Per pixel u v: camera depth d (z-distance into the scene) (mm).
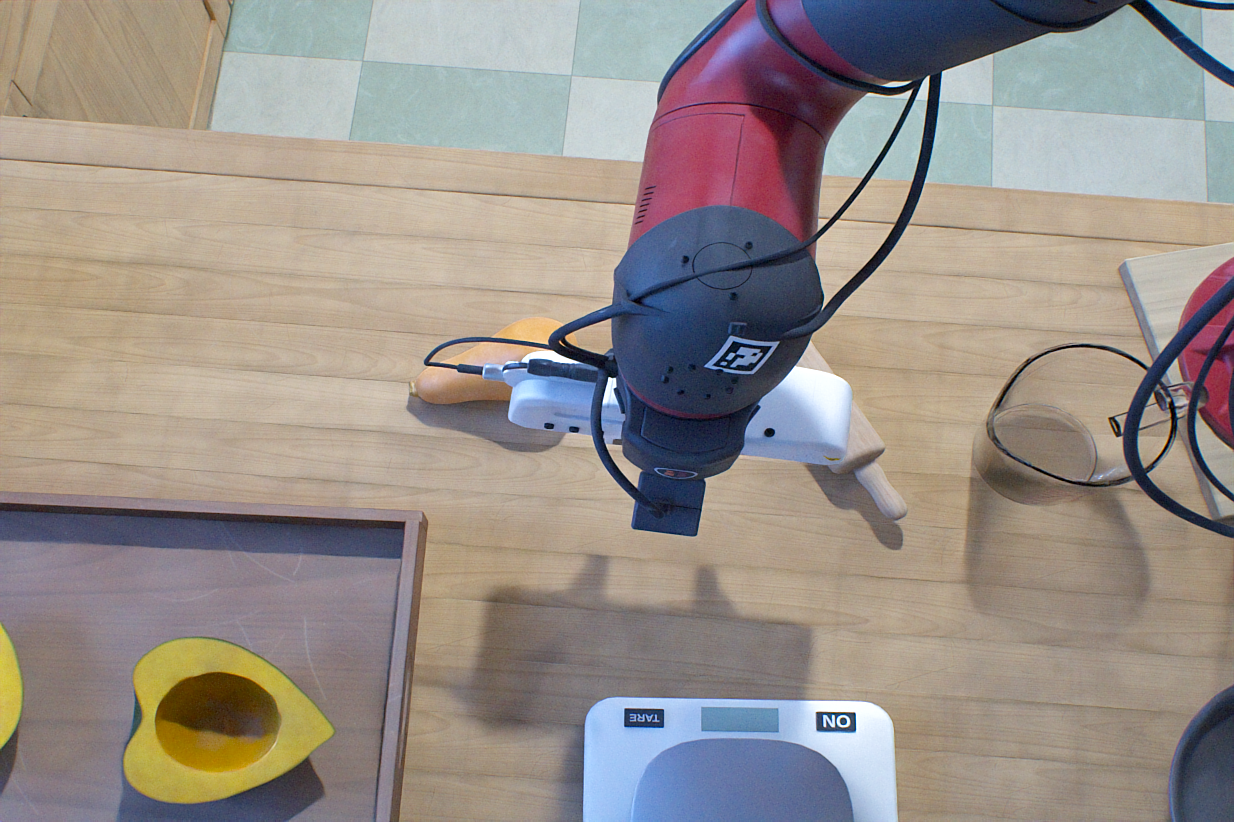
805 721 968
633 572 1019
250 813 960
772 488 1039
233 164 1117
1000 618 1010
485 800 970
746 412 755
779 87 676
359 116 2149
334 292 1084
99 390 1059
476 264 1092
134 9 1713
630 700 972
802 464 1044
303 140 1124
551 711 989
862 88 664
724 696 993
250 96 2159
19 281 1086
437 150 1122
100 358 1067
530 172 1116
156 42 1802
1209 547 1027
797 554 1024
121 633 997
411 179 1114
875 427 1053
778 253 644
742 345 648
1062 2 557
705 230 649
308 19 2201
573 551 1024
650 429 751
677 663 999
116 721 978
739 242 646
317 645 995
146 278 1087
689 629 1007
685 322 644
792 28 647
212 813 960
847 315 1081
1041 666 1000
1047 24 574
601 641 1004
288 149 1121
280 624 999
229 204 1106
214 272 1089
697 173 668
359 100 2158
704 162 669
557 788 973
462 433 1050
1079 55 2188
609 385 836
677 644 1003
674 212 665
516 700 991
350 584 1008
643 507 757
